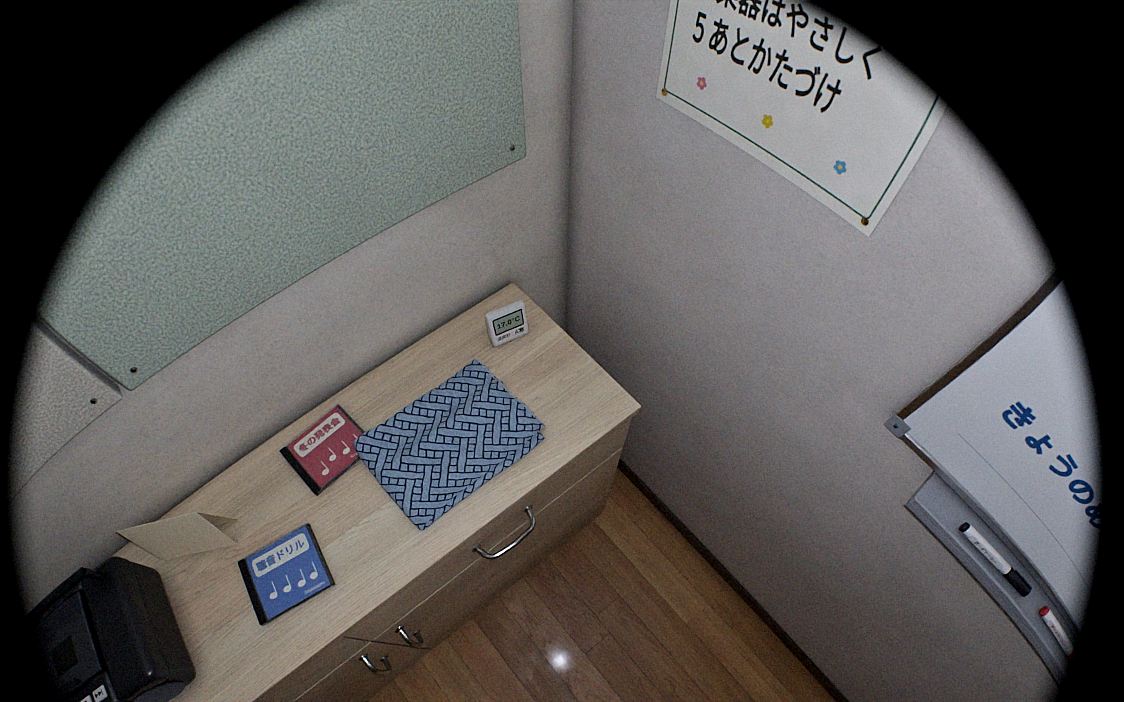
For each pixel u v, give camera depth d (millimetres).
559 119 774
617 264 962
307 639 752
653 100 632
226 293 602
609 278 1015
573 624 1470
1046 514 509
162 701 681
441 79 568
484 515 828
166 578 787
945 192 417
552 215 954
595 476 1115
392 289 834
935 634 840
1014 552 577
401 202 679
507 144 717
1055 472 471
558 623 1471
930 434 603
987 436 531
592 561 1541
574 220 980
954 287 473
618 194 825
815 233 577
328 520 826
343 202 619
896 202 468
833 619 1126
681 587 1509
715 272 764
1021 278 401
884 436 687
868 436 713
